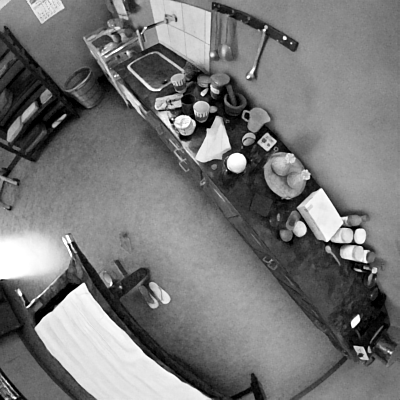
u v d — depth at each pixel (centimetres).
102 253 140.7
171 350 119.6
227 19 44.6
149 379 48.3
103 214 148.8
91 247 141.6
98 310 56.8
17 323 97.6
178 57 95.1
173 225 147.0
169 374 49.7
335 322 58.9
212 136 80.3
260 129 81.9
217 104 85.2
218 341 122.4
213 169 76.5
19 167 161.9
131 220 147.8
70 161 161.5
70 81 145.4
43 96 124.3
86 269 62.4
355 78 29.7
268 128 82.1
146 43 117.1
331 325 58.6
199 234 145.3
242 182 75.8
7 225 143.1
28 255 136.1
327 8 19.8
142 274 116.9
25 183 156.4
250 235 102.1
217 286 135.2
